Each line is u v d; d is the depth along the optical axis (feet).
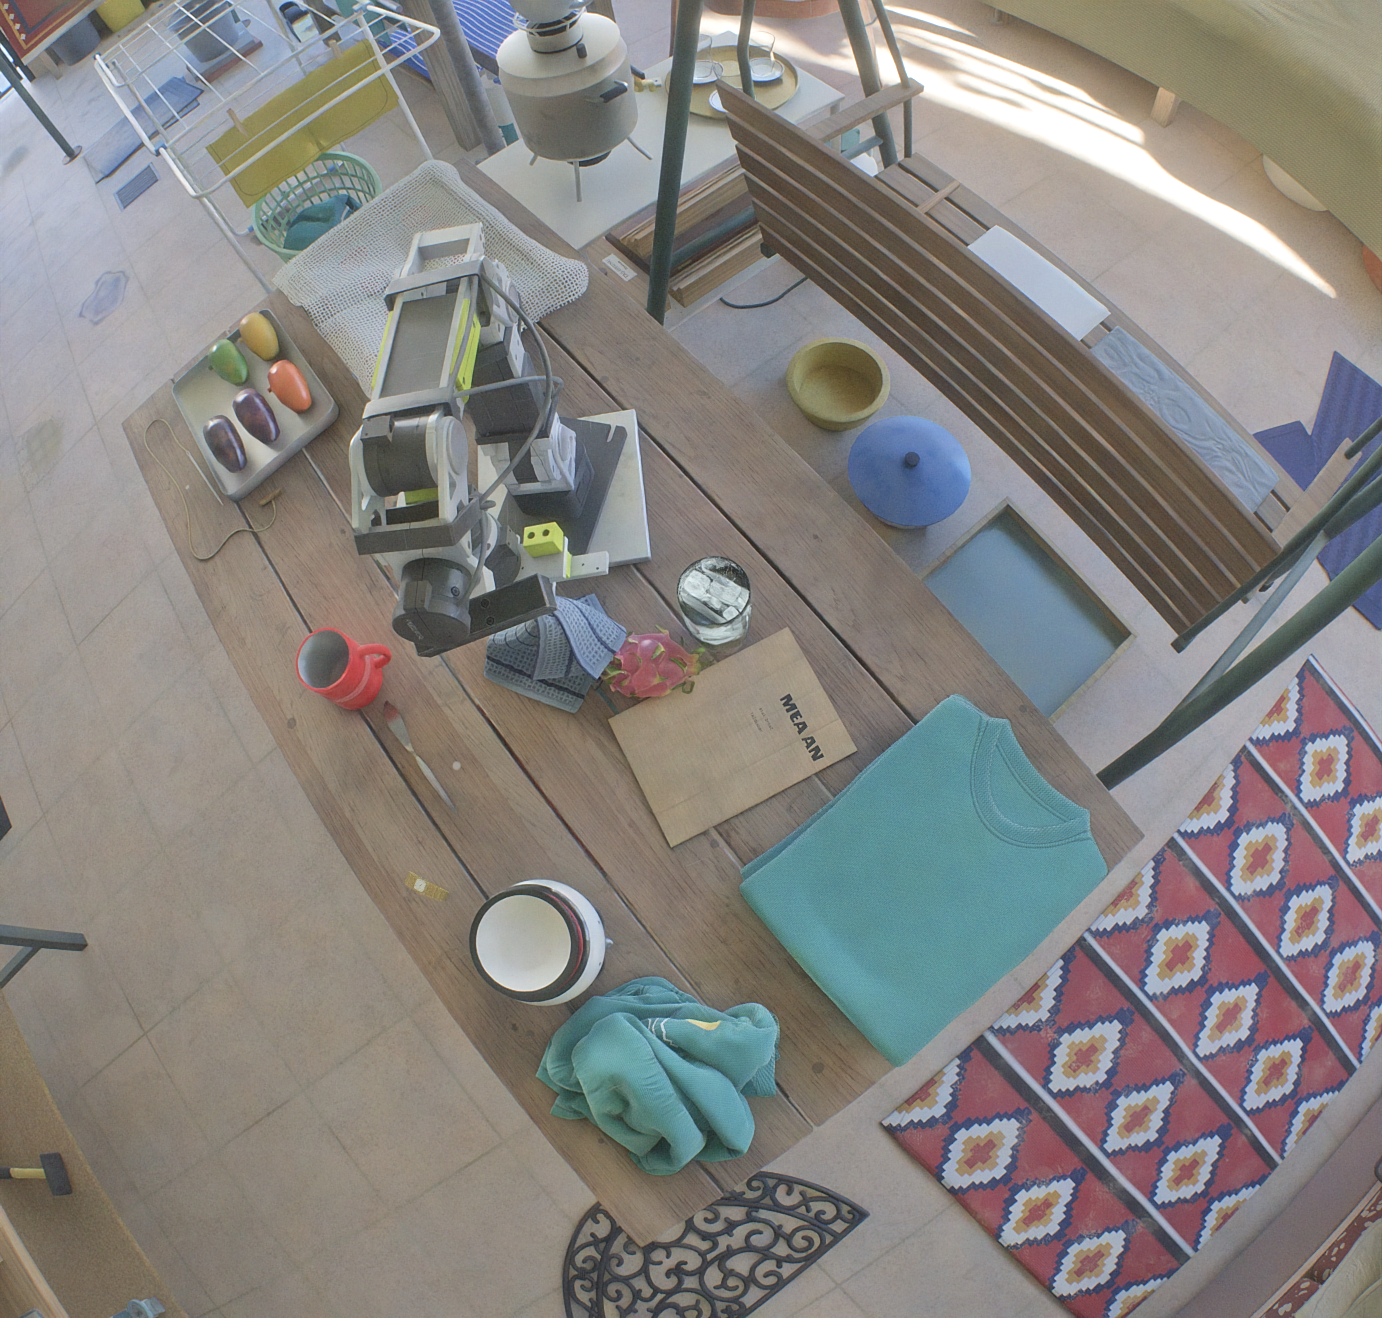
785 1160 5.169
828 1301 4.813
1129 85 7.497
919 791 3.257
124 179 9.020
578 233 4.978
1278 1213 4.447
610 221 4.978
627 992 3.228
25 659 6.982
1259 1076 4.814
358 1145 5.465
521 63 4.149
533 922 3.027
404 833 3.559
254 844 6.195
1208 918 5.222
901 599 3.596
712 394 3.968
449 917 3.440
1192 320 6.548
